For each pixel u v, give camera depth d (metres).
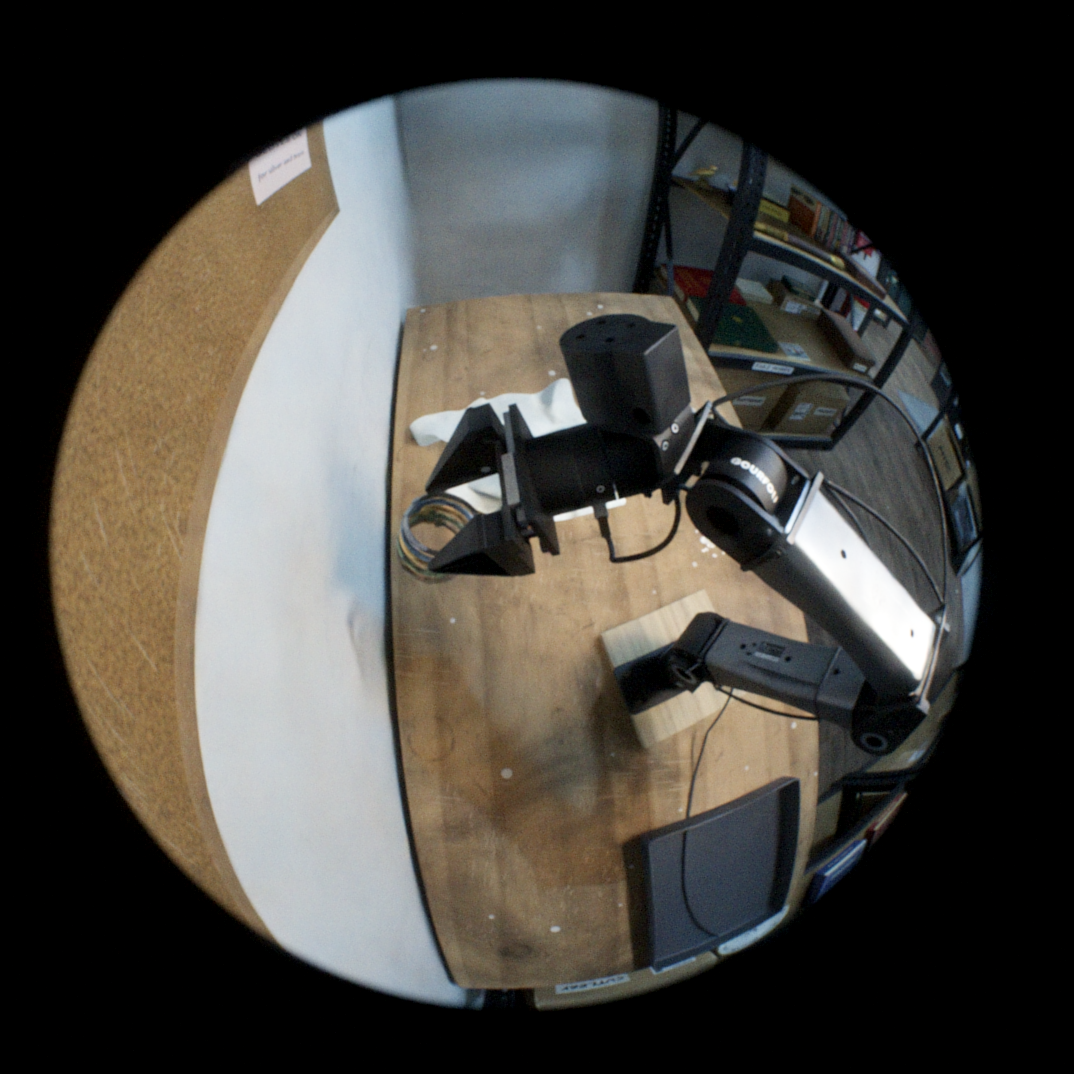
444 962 0.400
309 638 0.368
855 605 0.181
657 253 1.324
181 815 0.100
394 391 0.828
